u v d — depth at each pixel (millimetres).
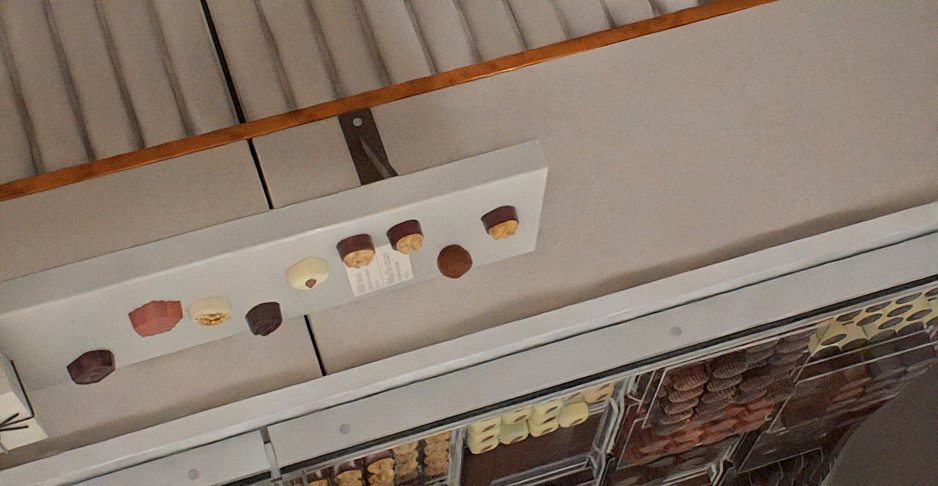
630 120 1486
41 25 1506
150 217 1423
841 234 1433
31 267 1398
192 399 1353
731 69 1514
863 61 1523
